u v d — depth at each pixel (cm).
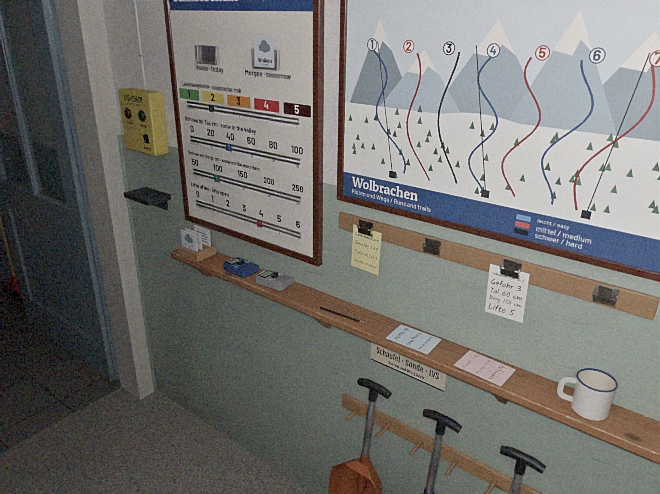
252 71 162.6
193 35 173.8
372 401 171.9
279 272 182.4
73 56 207.2
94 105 209.2
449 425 155.7
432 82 128.9
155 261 235.3
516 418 144.5
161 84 194.9
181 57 180.7
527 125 118.2
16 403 262.1
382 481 186.5
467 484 162.6
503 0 113.4
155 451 234.4
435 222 139.3
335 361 182.5
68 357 297.5
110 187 223.4
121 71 207.7
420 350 145.1
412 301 154.2
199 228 201.1
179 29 177.0
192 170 195.9
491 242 133.3
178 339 243.7
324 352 184.6
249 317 205.2
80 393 269.5
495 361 140.9
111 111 215.5
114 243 232.6
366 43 136.7
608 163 110.5
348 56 141.2
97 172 223.0
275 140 165.5
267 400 214.7
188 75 181.3
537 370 136.2
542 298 129.5
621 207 111.5
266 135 167.2
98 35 203.6
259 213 180.3
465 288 142.0
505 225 128.5
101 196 227.1
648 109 103.3
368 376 174.8
